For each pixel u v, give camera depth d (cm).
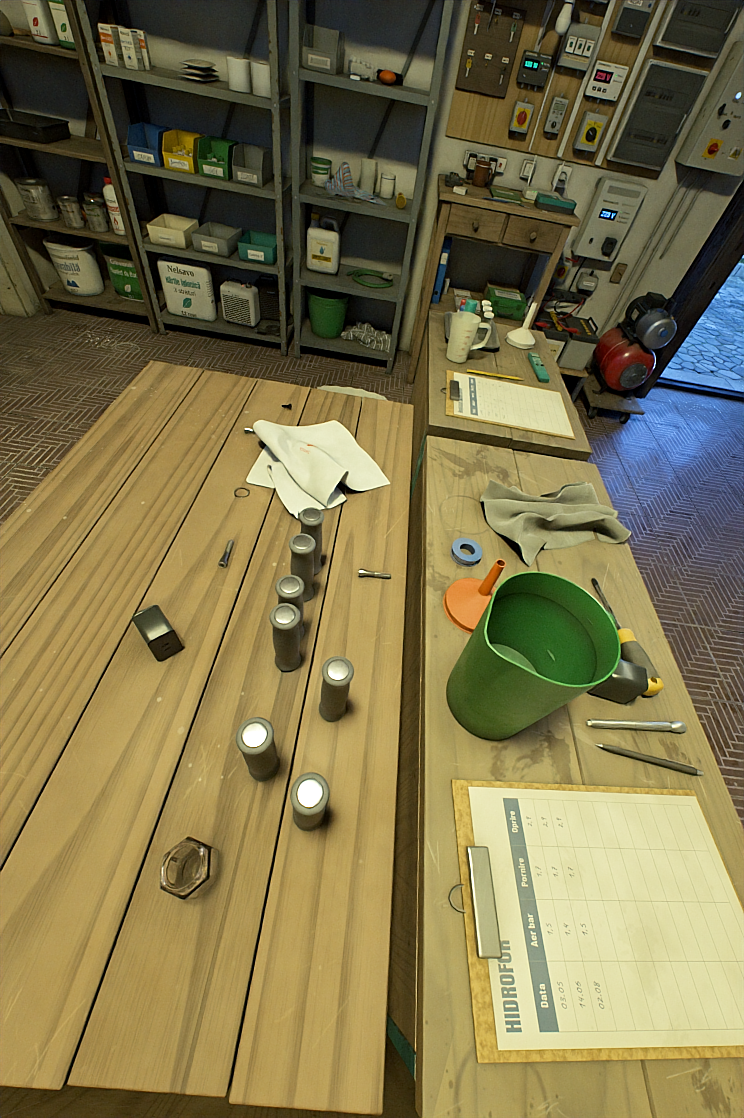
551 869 45.6
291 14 170.9
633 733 57.1
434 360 116.4
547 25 191.3
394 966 50.9
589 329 266.1
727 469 267.2
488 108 212.5
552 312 272.1
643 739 56.8
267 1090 37.0
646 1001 39.9
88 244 256.9
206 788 50.6
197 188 247.4
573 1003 39.2
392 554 77.9
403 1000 44.7
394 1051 69.3
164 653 58.6
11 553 67.1
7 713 52.7
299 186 225.0
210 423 94.9
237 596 68.5
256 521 78.4
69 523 72.3
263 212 253.6
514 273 267.1
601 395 279.9
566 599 46.8
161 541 72.6
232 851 47.2
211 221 259.1
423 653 61.9
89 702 54.9
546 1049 37.1
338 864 47.7
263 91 191.3
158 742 53.0
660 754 55.8
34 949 40.4
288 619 51.6
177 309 268.6
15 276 252.3
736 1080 37.8
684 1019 39.5
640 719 58.5
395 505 86.3
